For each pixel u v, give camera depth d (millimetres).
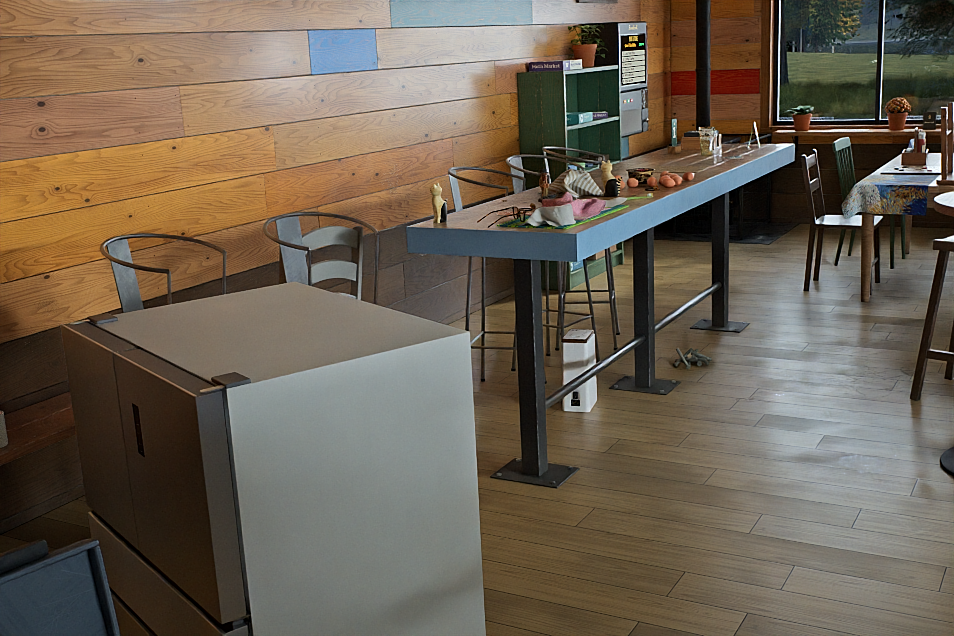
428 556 2781
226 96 5070
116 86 4502
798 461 4494
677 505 4134
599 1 8585
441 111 6720
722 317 6553
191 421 2369
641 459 4600
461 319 7097
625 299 7412
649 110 9776
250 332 2845
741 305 7091
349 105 5899
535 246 3922
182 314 3084
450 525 2808
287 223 4117
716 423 4978
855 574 3547
